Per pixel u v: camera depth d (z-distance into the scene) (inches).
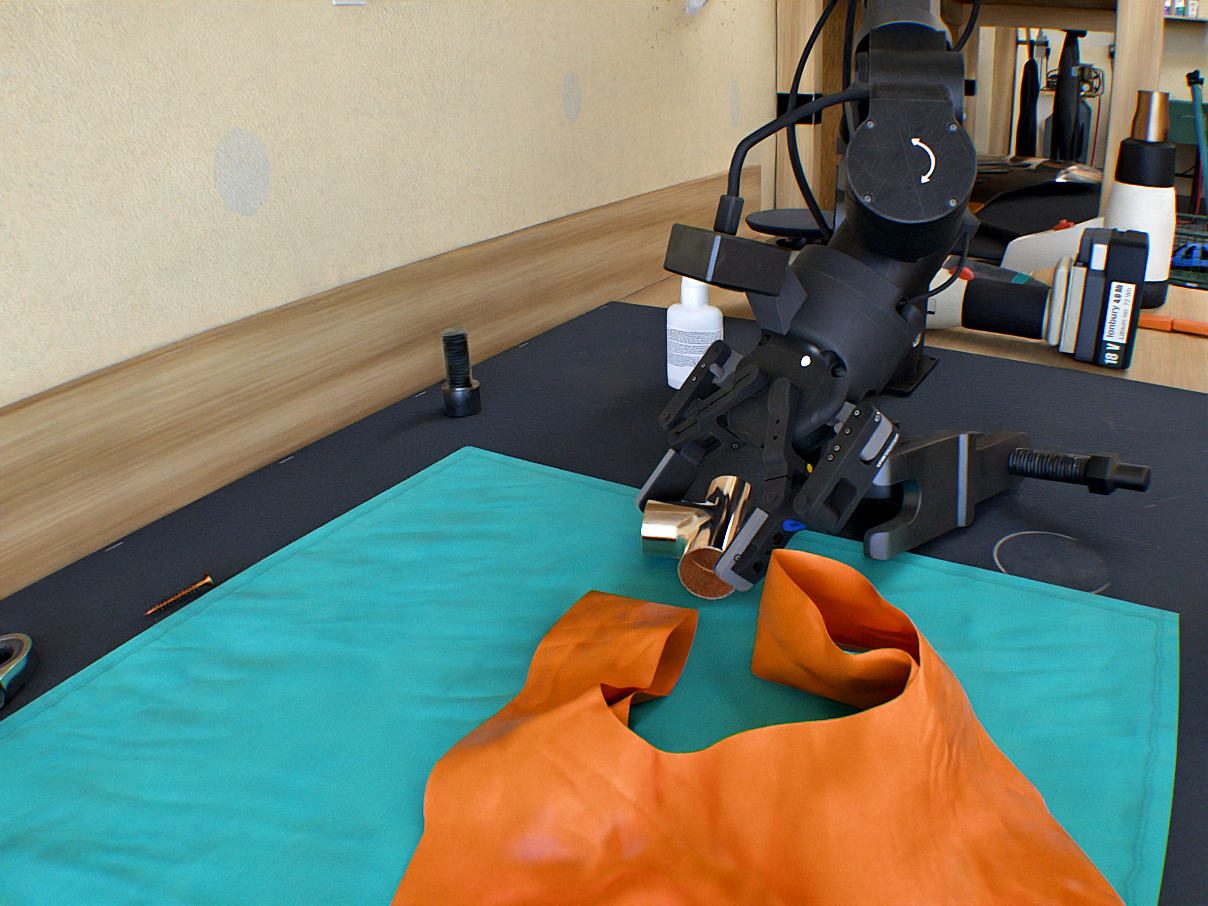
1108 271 27.23
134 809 11.90
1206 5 216.87
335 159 24.88
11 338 17.86
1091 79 233.81
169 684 14.67
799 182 26.70
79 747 13.10
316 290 25.35
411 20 26.10
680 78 41.01
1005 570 16.96
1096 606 15.44
